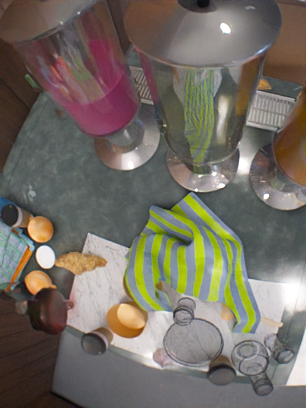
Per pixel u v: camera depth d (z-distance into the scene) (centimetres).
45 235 53.7
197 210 63.6
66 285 51.9
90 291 51.6
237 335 47.0
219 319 49.5
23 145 71.8
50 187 65.6
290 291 52.9
